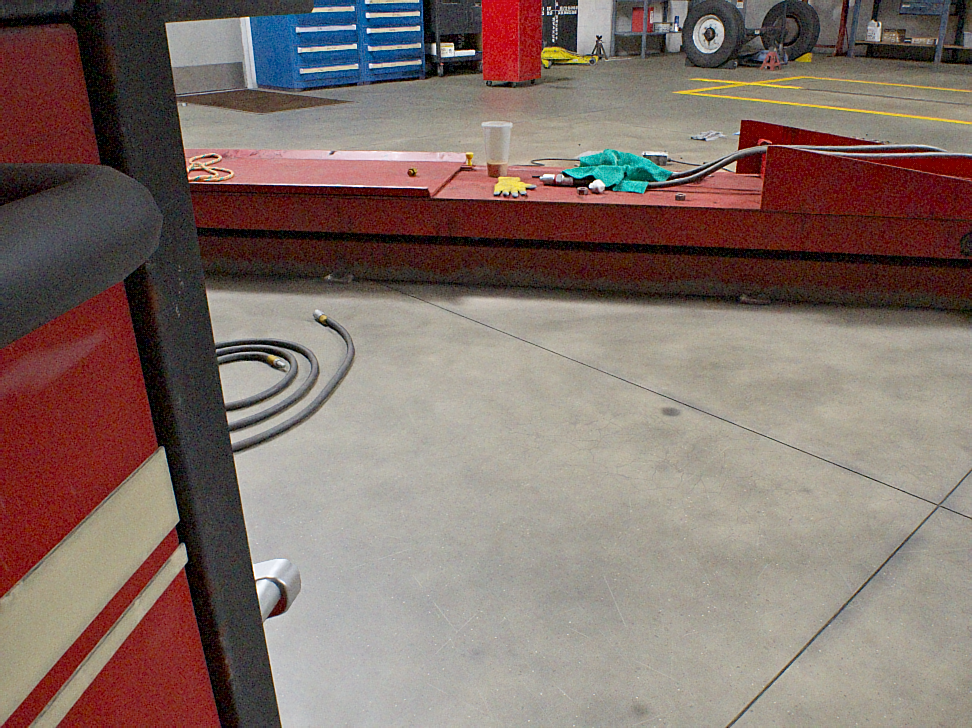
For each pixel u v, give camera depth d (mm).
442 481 1417
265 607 387
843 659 1021
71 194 149
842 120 5404
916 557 1205
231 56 7481
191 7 272
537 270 2320
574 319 2109
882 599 1122
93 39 211
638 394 1714
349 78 7607
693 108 5959
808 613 1100
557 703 967
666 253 2243
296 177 2468
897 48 11095
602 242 2327
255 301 2262
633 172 2354
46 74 199
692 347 1936
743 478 1413
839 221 2085
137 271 238
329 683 999
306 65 7616
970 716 931
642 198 2222
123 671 248
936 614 1091
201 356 271
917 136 4806
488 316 2135
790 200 2055
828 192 2033
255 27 7445
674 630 1077
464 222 2268
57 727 217
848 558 1207
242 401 1671
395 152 2707
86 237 145
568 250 2281
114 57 215
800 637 1059
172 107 243
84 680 227
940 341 1954
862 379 1766
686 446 1515
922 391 1709
